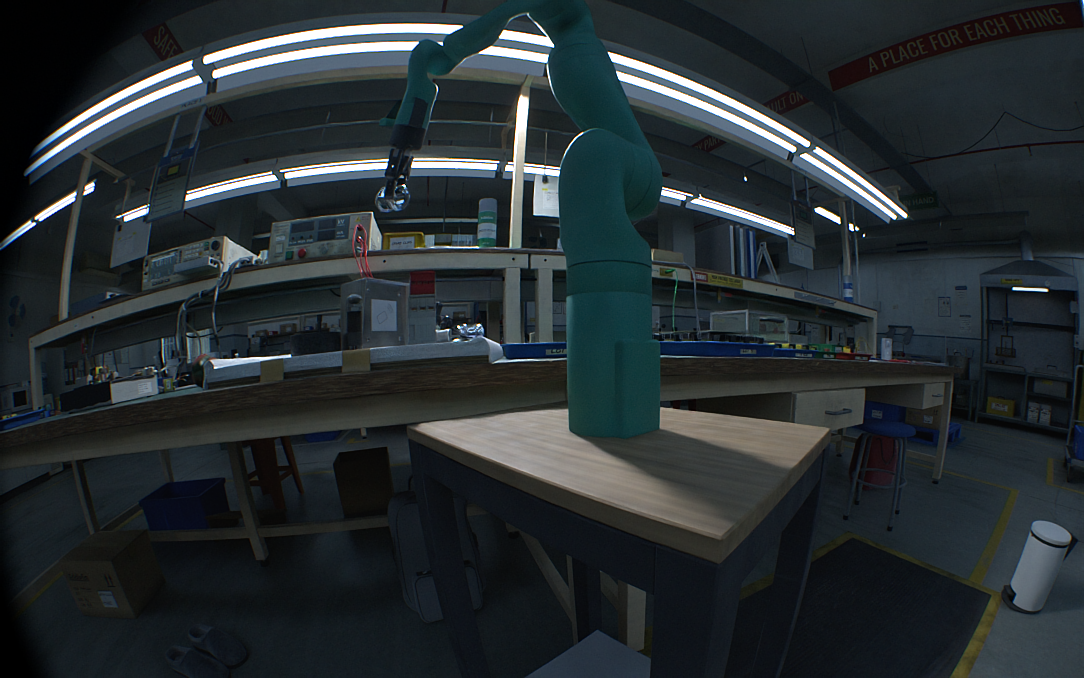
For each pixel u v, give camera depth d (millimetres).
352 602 973
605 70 349
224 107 1347
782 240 7305
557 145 2377
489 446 344
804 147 1343
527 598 1127
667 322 5020
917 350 5021
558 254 1210
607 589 937
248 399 380
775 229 2643
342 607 936
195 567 856
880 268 5395
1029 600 650
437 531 447
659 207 4843
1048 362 2927
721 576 180
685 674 199
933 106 2002
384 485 1717
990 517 1322
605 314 358
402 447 2972
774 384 918
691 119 1579
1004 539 1099
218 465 2128
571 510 242
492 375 554
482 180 4775
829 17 1443
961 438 2940
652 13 1434
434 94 538
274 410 445
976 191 3199
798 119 2610
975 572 956
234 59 369
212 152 1166
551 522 262
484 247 1107
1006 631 628
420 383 506
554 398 667
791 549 420
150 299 548
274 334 4282
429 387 513
